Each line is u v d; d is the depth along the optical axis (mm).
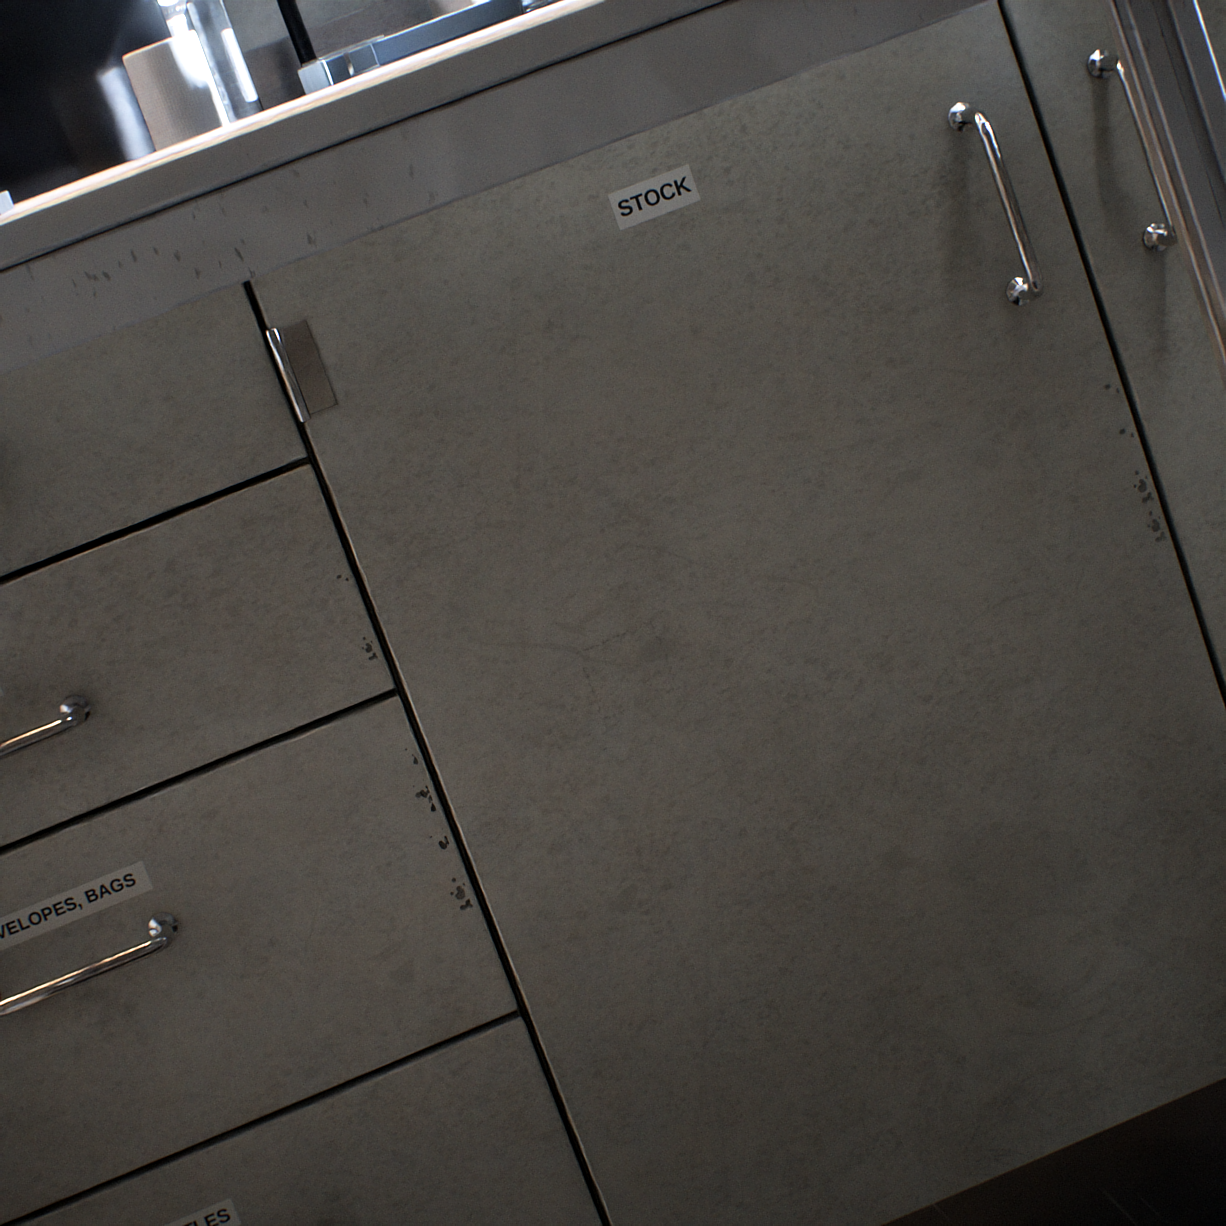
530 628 1767
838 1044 1843
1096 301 1828
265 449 1721
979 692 1832
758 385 1778
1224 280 1675
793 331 1778
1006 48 1784
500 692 1769
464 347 1738
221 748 1738
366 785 1759
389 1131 1789
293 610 1736
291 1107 1784
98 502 1704
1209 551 1853
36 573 1703
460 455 1745
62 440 1696
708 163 1754
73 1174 1751
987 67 1783
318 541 1734
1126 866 1868
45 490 1697
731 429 1778
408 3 2198
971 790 1839
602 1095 1814
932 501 1810
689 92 1167
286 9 2116
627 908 1802
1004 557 1825
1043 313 1810
